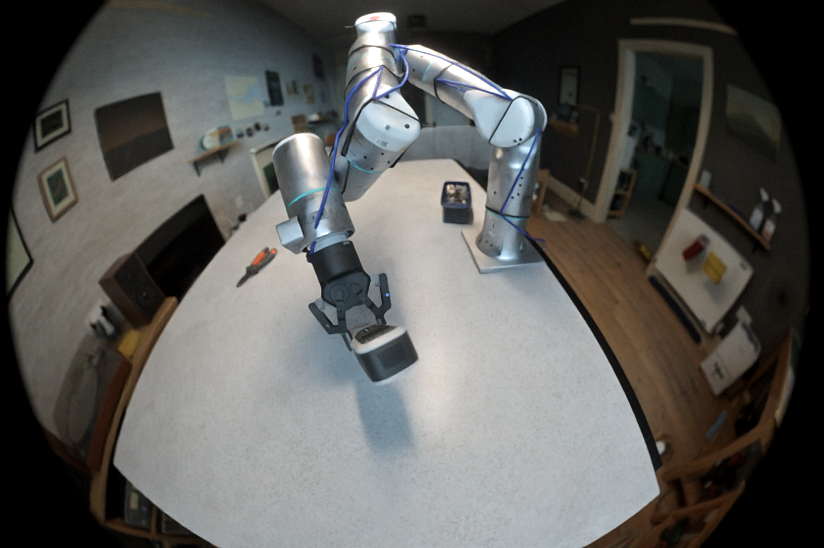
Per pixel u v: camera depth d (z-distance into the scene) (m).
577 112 2.012
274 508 0.196
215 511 0.155
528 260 0.602
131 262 0.447
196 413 0.303
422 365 0.414
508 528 0.172
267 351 0.444
